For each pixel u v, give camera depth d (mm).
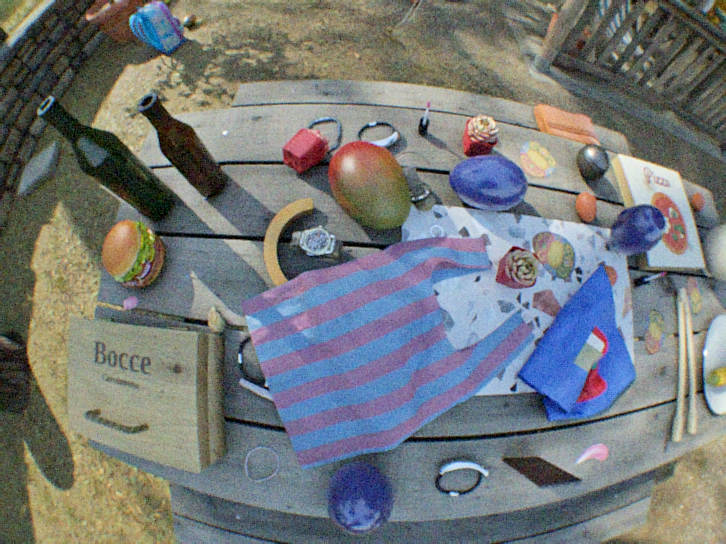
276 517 590
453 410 403
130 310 1155
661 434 369
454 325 434
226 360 419
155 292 444
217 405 376
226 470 371
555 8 1771
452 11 1765
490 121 469
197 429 311
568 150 532
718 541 676
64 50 1444
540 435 388
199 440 310
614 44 1231
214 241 468
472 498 363
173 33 1516
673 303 444
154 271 430
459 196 456
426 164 509
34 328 1099
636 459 360
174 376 326
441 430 395
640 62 1264
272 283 451
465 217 479
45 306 1133
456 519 591
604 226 486
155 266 427
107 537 807
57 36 1294
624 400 396
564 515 573
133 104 1484
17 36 960
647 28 1007
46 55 1272
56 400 999
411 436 394
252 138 523
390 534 582
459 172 434
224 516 581
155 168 522
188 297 443
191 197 490
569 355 364
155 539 848
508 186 408
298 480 372
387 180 398
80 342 330
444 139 525
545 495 357
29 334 1086
